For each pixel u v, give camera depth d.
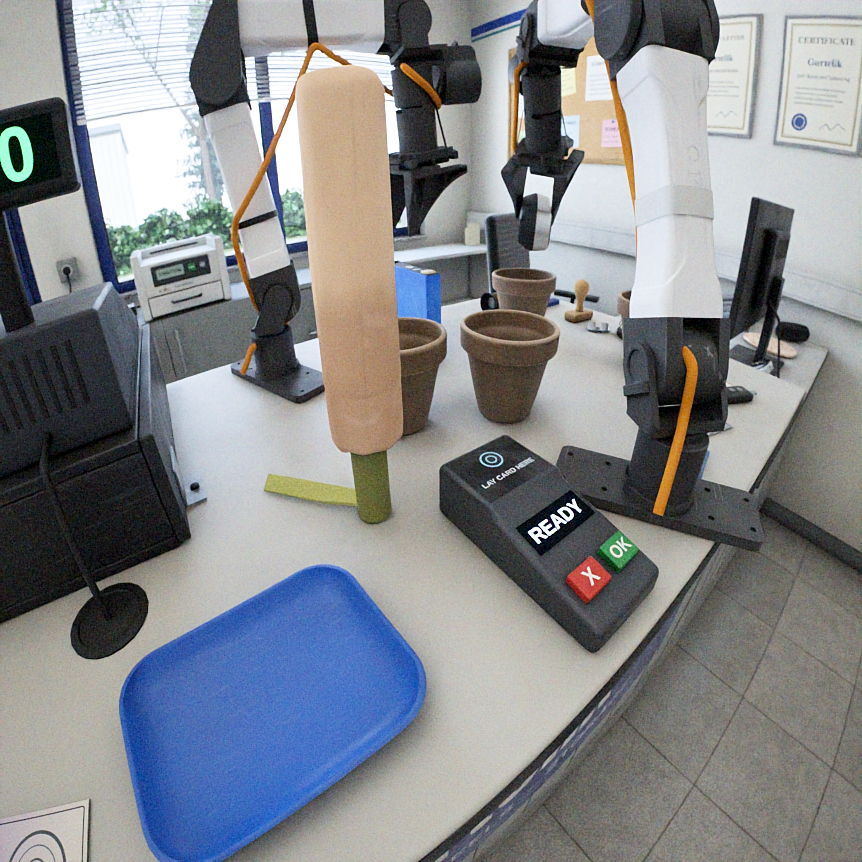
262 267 0.500
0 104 1.053
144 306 1.420
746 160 1.260
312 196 0.220
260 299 0.517
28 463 0.240
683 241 0.267
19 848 0.125
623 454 0.415
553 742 0.200
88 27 1.158
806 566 1.319
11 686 0.200
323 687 0.224
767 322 0.972
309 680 0.228
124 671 0.225
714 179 1.394
